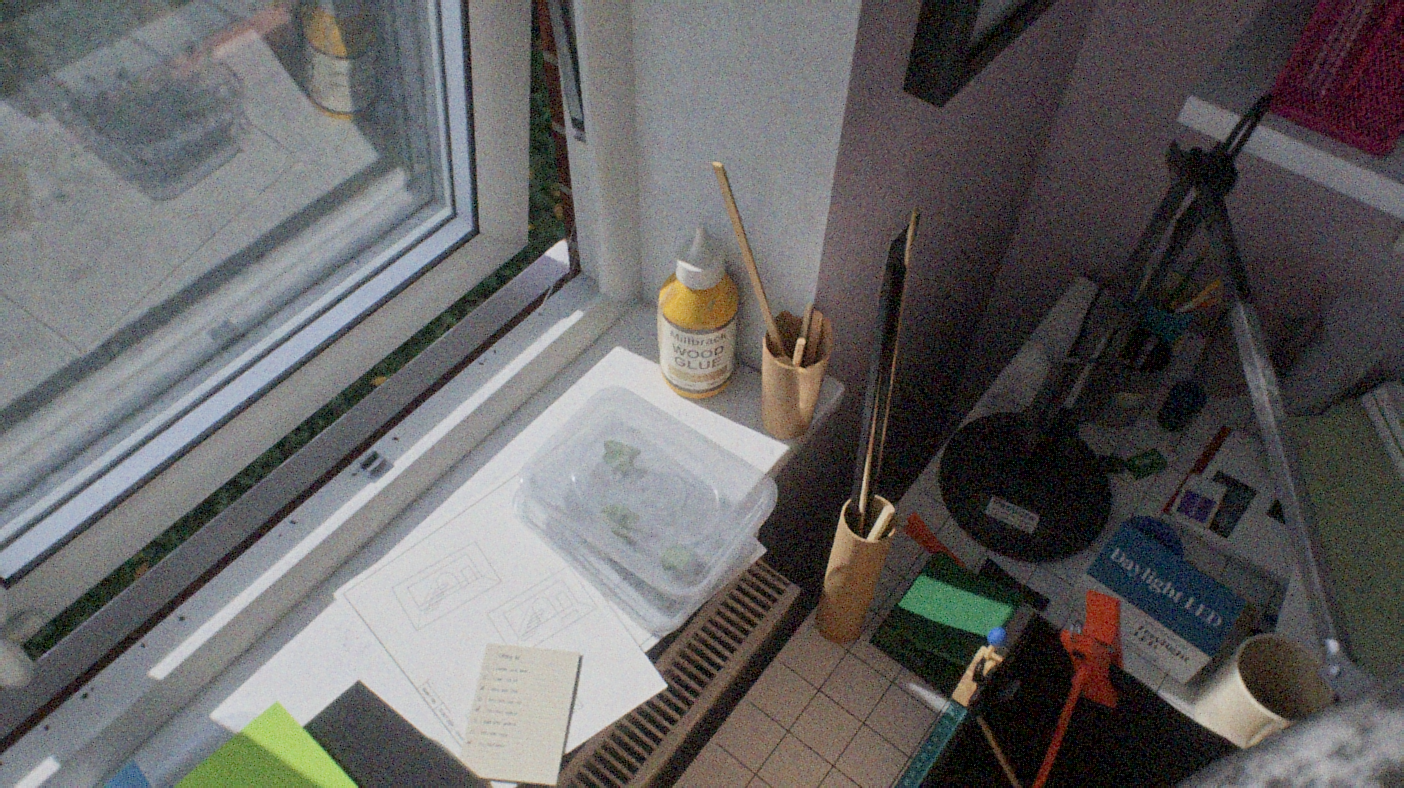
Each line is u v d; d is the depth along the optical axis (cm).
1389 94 76.5
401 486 88.6
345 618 83.5
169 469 83.3
